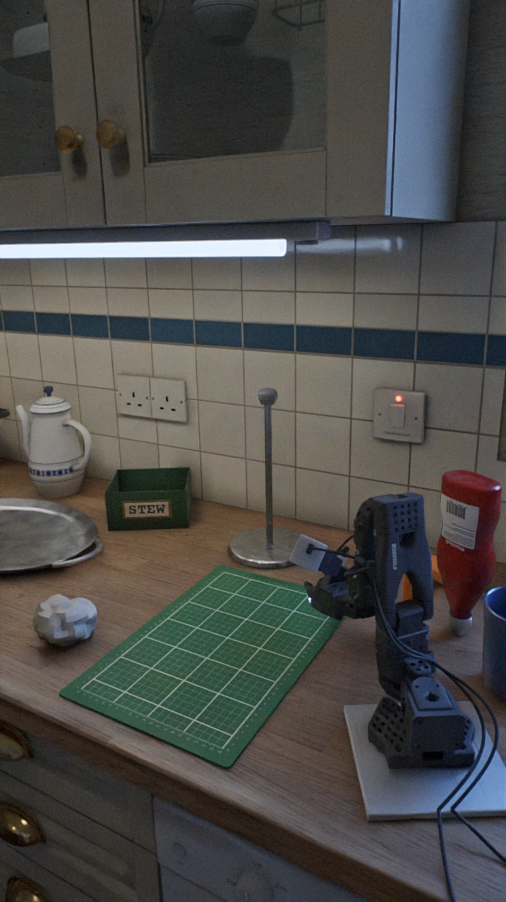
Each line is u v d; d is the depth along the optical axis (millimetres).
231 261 1156
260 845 608
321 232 787
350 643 851
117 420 1395
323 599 791
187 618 910
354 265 1047
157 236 894
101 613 931
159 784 659
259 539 1124
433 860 552
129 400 1351
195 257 1191
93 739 696
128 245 935
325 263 1070
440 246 973
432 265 986
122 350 1337
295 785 630
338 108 688
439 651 832
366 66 663
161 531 1194
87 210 890
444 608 929
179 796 648
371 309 1052
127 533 1188
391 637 650
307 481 1198
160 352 1289
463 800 600
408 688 673
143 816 755
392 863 550
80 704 745
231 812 616
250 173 757
